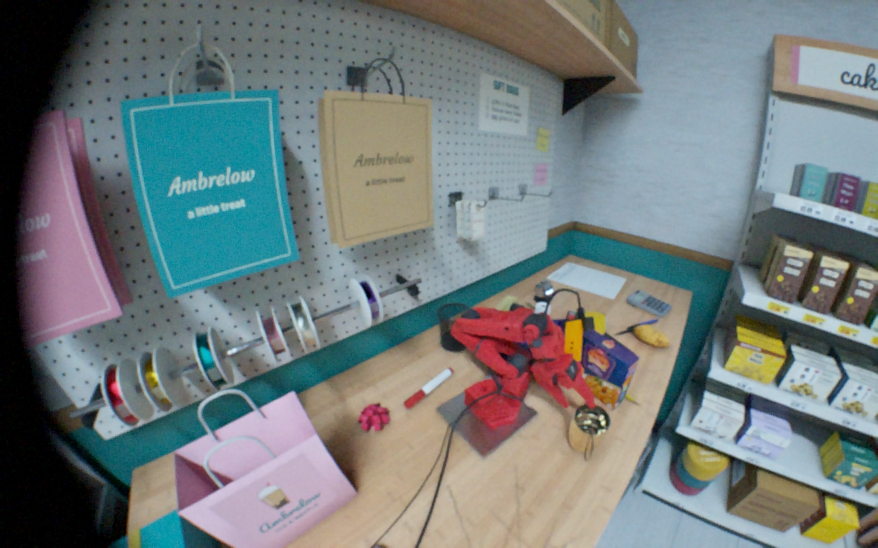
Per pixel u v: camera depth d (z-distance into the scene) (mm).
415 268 627
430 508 306
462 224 667
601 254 1282
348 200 357
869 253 515
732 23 644
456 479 360
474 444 415
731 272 897
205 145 193
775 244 625
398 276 579
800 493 541
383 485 331
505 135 739
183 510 111
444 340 692
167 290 187
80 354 130
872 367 452
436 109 547
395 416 461
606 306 893
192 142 180
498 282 971
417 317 719
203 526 124
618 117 1049
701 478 774
